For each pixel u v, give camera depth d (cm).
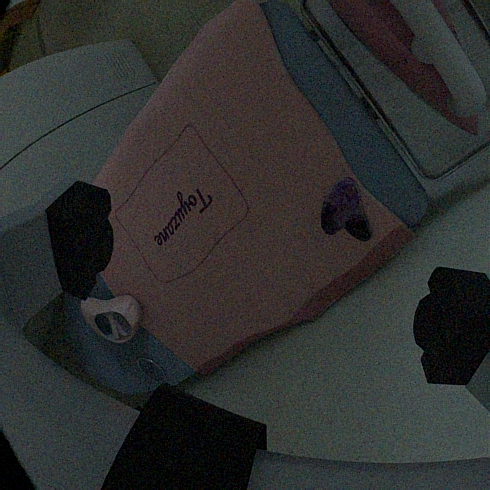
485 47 39.3
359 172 41.2
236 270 43.4
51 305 34.2
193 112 33.0
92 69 51.7
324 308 49.1
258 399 42.8
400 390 32.7
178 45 87.3
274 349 49.9
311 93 35.9
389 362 36.3
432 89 35.6
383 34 31.5
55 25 52.1
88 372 46.5
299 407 37.8
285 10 30.8
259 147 37.2
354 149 39.8
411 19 25.8
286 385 42.1
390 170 41.9
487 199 47.8
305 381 40.8
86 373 50.6
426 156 44.5
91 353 44.3
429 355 6.7
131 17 73.8
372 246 45.7
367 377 36.3
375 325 41.9
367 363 37.9
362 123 38.7
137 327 39.7
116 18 70.7
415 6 24.9
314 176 40.2
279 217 41.5
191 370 50.4
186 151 34.9
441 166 45.5
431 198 56.1
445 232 47.8
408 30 31.4
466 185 53.3
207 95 32.7
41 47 52.1
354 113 37.9
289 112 36.1
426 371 6.6
